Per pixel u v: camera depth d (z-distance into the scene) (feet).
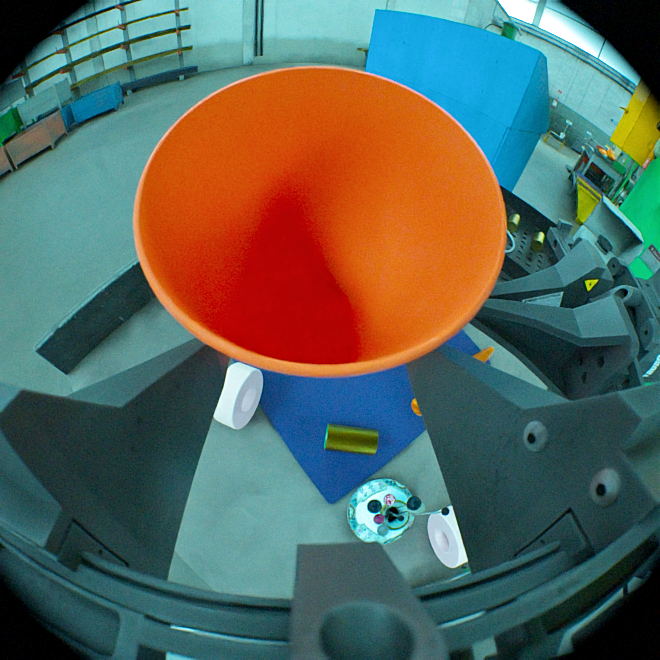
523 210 1.968
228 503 0.878
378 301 0.414
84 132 10.013
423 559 0.810
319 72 0.193
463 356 0.238
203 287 0.275
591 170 9.847
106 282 1.006
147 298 1.251
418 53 2.241
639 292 0.257
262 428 1.039
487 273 0.173
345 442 0.938
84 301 0.947
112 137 8.789
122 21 9.532
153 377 0.175
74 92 12.700
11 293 4.129
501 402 0.168
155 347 1.161
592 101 14.927
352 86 0.208
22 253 4.812
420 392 0.284
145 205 0.167
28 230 5.320
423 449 1.043
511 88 1.764
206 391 0.251
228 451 0.979
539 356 0.401
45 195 6.344
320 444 1.017
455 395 0.223
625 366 0.235
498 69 1.714
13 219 5.686
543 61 1.345
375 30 2.353
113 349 1.128
